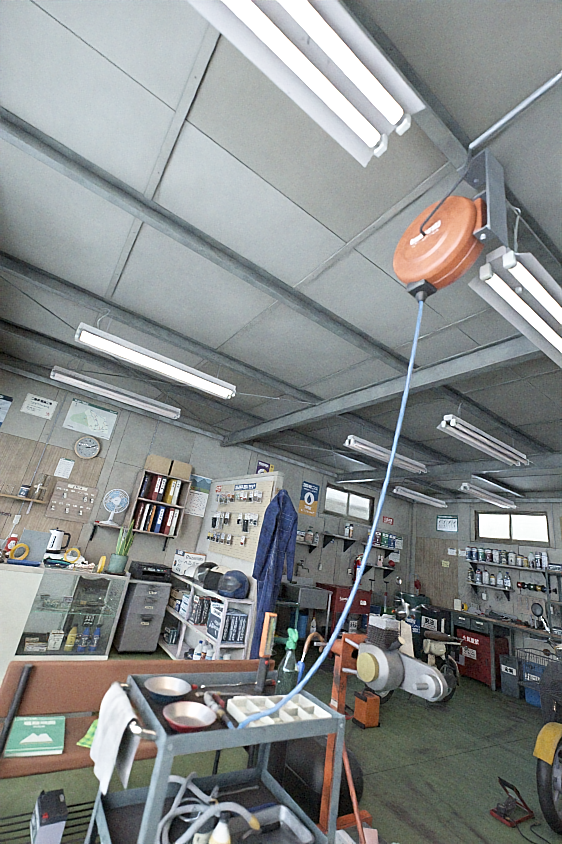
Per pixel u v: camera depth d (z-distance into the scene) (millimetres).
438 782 2416
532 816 2216
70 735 1438
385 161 1432
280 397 3823
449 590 6225
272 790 1305
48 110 1465
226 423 5026
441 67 1140
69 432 4192
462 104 1219
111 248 2152
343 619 1014
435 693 1496
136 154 1577
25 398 4016
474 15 1024
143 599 3885
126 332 3078
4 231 2169
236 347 3004
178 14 1126
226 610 3165
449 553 6427
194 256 2098
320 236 1819
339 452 5240
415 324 2340
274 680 1436
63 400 4214
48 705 1305
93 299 2654
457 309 2147
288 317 2497
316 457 5949
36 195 1877
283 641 3420
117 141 1537
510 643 5281
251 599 3388
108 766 893
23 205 1955
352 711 3313
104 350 2697
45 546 2562
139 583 4239
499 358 2181
